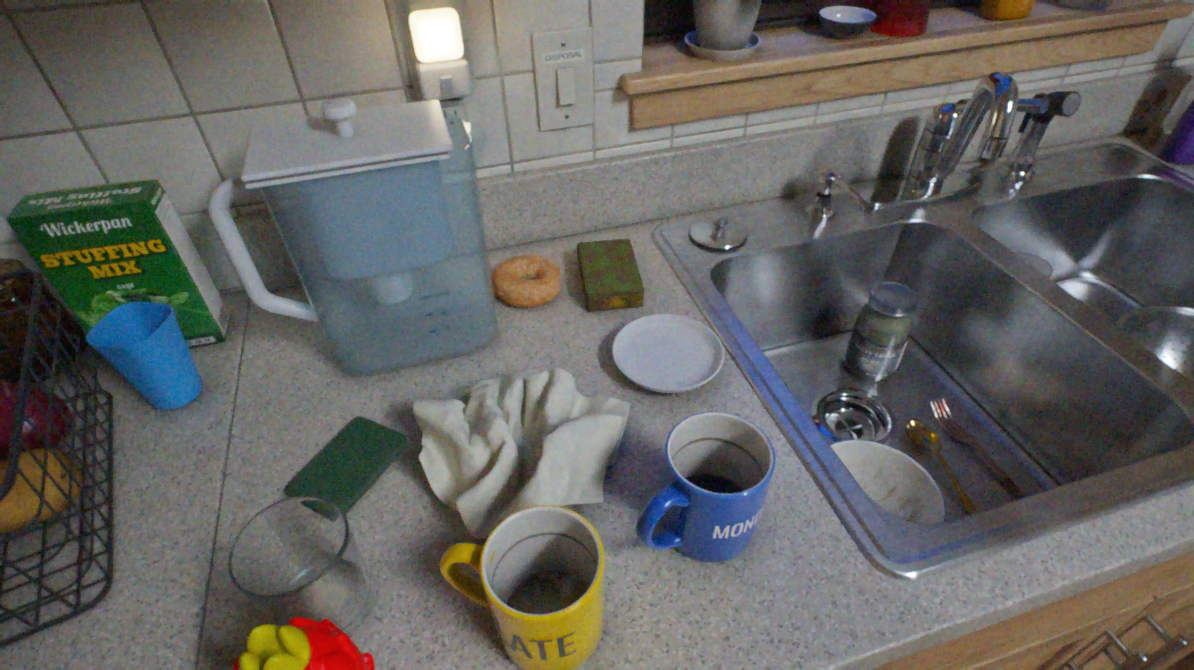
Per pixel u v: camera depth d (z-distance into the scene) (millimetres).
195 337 727
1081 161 1024
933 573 523
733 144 876
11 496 534
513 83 755
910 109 945
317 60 679
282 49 663
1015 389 840
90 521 571
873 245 916
